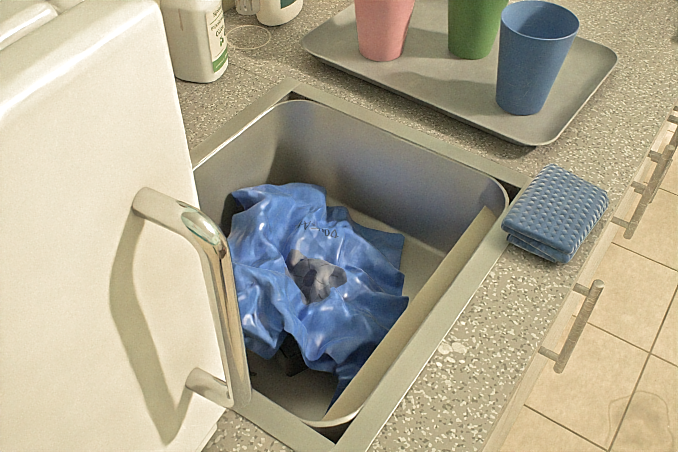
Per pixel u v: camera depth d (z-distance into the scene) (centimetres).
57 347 24.1
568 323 164.0
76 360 25.4
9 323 21.5
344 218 78.7
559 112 75.8
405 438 48.8
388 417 49.8
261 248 71.5
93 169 22.5
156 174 25.7
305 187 79.2
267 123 76.8
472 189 71.2
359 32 81.1
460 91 78.5
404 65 82.1
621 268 176.6
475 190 71.1
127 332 27.9
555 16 72.5
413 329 60.1
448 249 79.4
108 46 21.1
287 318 62.8
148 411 32.0
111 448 30.2
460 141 72.7
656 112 77.0
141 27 22.1
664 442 143.0
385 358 57.9
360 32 80.8
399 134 73.1
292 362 66.7
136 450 32.4
